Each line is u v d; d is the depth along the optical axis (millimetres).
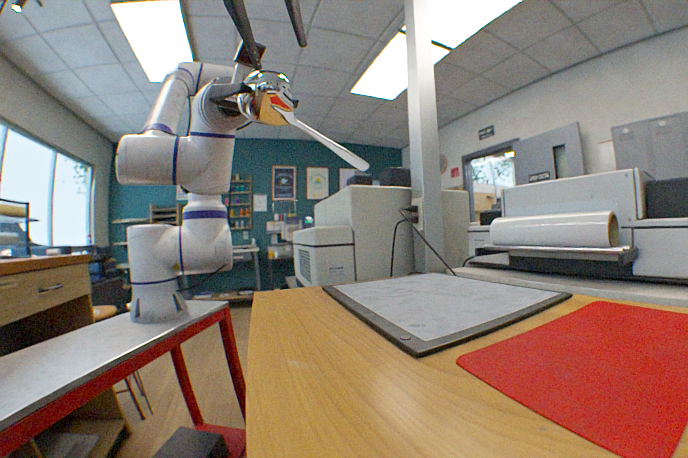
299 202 4381
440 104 3409
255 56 265
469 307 444
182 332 552
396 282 706
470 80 2764
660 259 449
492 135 3362
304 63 2189
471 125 3679
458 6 1551
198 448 565
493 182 6983
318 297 585
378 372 252
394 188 989
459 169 3981
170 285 608
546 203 711
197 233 664
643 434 111
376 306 476
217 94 260
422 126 933
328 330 374
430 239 952
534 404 176
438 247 970
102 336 370
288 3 205
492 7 1536
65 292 510
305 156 4409
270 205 4115
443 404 193
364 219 928
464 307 446
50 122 1068
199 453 544
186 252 634
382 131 4358
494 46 2084
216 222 711
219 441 640
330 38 1879
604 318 331
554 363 235
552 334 308
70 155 1557
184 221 661
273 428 153
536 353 264
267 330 361
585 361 226
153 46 1241
